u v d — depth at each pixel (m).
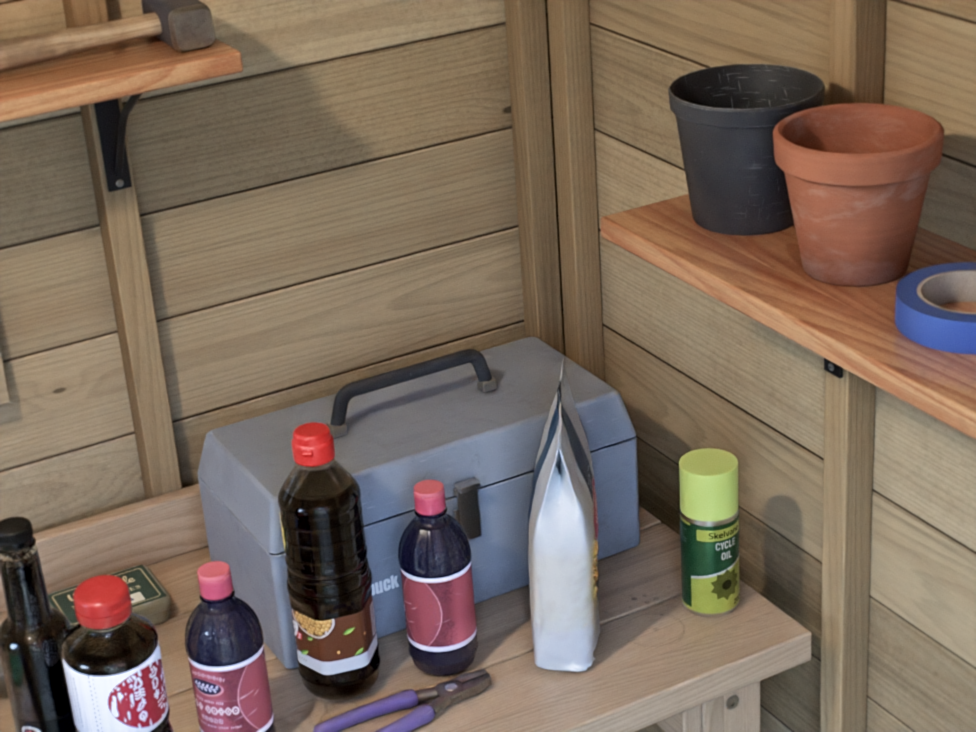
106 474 1.986
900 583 1.771
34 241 1.855
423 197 2.057
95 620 1.420
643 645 1.790
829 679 1.864
